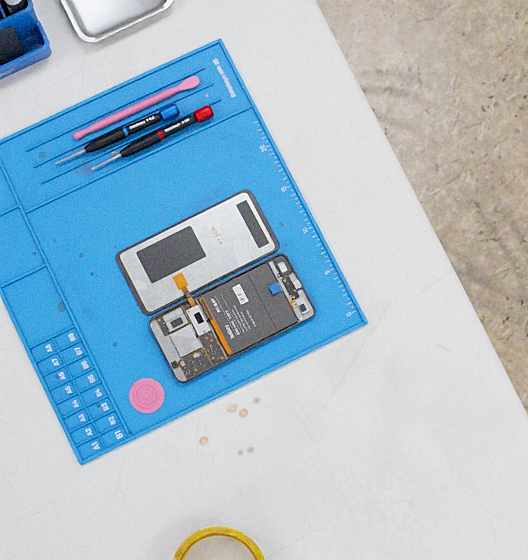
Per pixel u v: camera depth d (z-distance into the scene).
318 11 1.431
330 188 1.392
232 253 1.363
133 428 1.319
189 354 1.337
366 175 1.399
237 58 1.410
